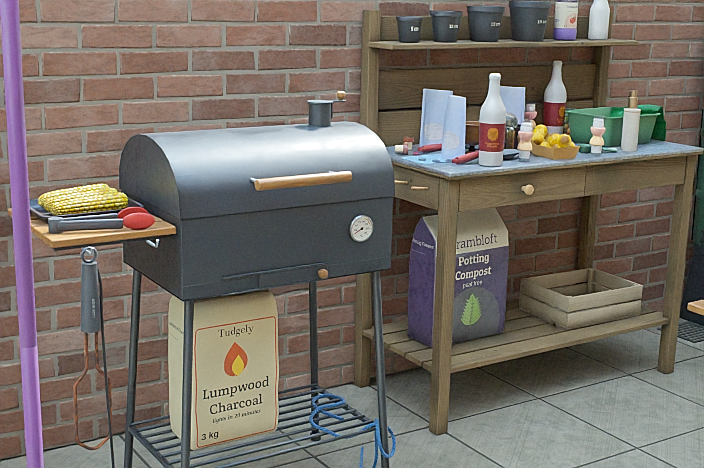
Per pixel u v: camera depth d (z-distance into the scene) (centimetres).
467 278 345.0
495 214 355.0
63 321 307.0
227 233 246.6
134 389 283.8
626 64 411.7
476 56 369.7
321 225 260.6
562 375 382.9
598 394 366.1
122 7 296.3
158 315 323.8
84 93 295.7
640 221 436.6
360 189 264.7
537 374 383.3
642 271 444.4
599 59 396.5
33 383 171.4
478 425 337.9
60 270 303.2
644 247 441.3
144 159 254.0
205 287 246.5
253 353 272.2
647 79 420.5
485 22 348.6
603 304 372.7
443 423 329.4
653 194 437.2
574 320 366.9
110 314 314.8
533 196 329.7
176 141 248.4
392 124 352.0
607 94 409.9
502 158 320.2
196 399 265.7
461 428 335.4
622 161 345.3
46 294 302.4
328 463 308.9
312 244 260.4
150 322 322.5
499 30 353.1
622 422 342.9
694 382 379.2
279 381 353.8
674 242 375.3
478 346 347.6
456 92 363.9
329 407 298.2
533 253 406.7
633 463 313.6
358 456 313.9
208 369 265.8
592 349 411.1
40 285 301.0
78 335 310.5
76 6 289.0
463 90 365.5
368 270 271.7
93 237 229.9
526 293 383.6
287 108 332.5
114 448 315.1
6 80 159.3
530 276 408.0
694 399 363.6
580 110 378.7
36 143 291.3
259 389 275.5
